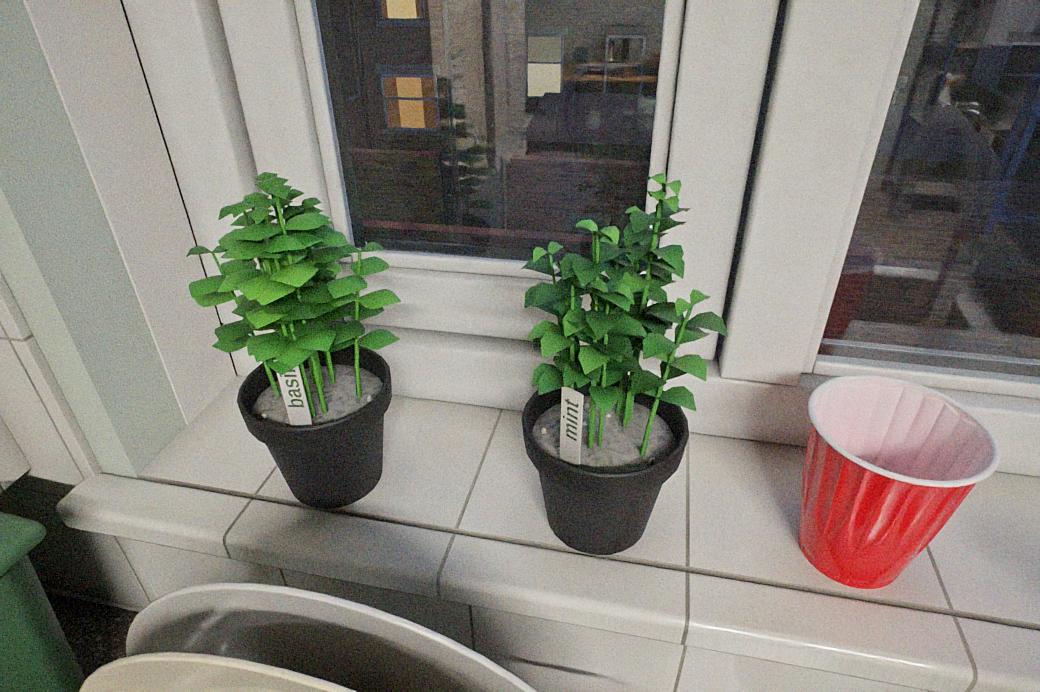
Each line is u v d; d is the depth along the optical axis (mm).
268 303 352
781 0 366
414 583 399
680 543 411
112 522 440
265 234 330
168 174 467
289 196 371
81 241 404
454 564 400
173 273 484
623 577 390
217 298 382
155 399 483
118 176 424
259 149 464
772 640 356
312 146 456
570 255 306
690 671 440
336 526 427
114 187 421
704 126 389
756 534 415
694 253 435
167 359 488
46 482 490
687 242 432
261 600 270
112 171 418
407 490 454
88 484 464
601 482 345
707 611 369
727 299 469
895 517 331
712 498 443
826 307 437
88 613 568
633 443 382
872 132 372
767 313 430
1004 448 445
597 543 394
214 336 540
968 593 376
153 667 253
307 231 373
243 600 274
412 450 489
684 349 478
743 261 415
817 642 352
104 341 430
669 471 358
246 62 430
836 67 342
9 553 360
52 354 417
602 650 449
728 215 415
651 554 404
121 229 431
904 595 375
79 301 407
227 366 562
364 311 395
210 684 271
